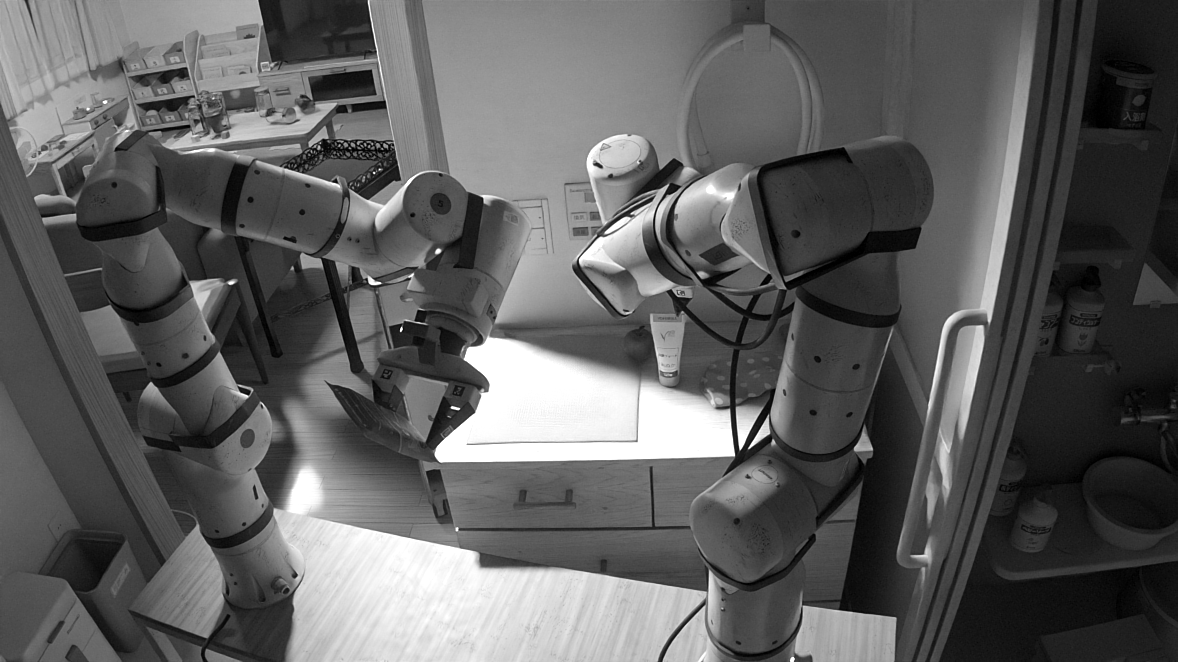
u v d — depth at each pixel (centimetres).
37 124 540.3
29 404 202.2
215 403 111.2
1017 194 91.9
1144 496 178.2
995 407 108.9
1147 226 151.7
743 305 169.9
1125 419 166.8
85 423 202.9
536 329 174.6
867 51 139.7
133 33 650.7
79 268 332.8
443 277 104.1
